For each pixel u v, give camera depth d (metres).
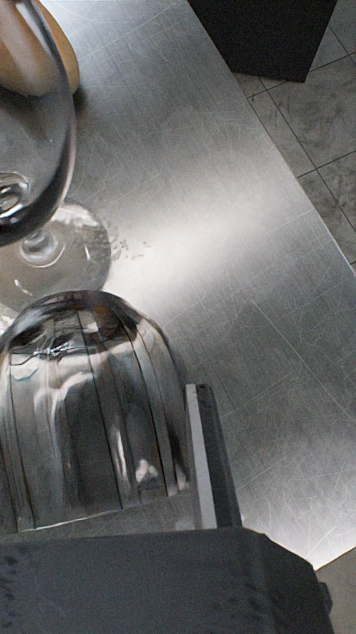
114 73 0.276
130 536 0.079
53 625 0.067
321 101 1.329
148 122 0.270
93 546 0.078
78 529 0.218
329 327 0.245
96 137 0.266
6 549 0.078
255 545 0.078
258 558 0.076
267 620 0.068
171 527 0.220
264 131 0.271
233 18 1.153
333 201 1.257
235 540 0.078
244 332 0.243
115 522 0.219
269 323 0.244
